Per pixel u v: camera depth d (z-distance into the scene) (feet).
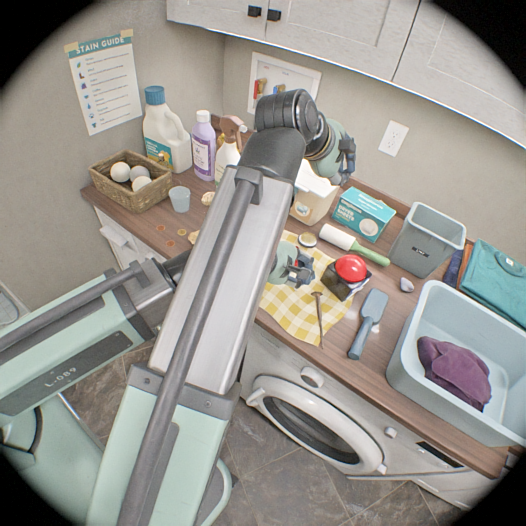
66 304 1.008
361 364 2.121
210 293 0.647
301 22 1.956
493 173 2.638
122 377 4.841
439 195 3.144
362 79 2.856
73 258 3.431
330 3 1.751
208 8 2.242
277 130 0.927
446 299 2.189
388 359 2.171
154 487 0.610
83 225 3.306
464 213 3.083
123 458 0.635
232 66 3.649
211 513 3.151
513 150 2.385
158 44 2.759
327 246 2.871
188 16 2.399
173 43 2.895
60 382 1.090
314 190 2.667
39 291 3.220
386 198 3.273
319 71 3.063
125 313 1.097
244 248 0.795
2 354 0.955
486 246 2.671
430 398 1.781
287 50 3.103
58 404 1.423
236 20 2.194
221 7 2.200
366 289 2.583
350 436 2.547
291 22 1.995
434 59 1.630
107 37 2.277
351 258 2.299
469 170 2.776
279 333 2.204
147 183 2.837
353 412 2.496
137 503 0.530
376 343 2.248
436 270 2.854
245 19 2.147
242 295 0.761
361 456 2.656
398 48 1.698
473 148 2.622
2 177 2.219
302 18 1.931
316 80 3.117
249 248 0.795
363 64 1.899
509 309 2.184
